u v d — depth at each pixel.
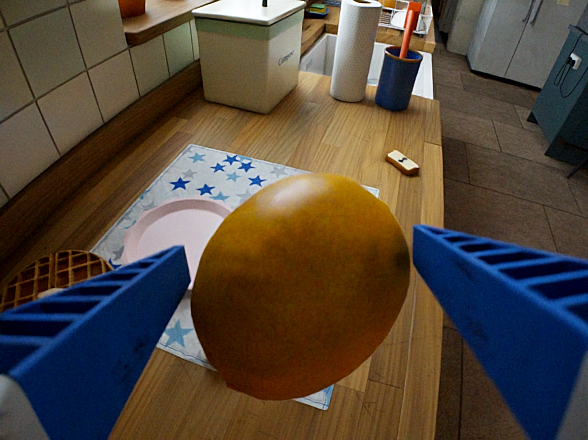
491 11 3.082
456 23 3.844
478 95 3.139
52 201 0.482
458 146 2.404
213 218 0.497
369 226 0.103
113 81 0.554
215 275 0.103
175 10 0.655
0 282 0.393
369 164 0.621
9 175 0.408
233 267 0.099
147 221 0.478
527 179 2.182
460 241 0.096
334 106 0.777
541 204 2.003
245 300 0.094
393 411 0.325
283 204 0.106
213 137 0.656
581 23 2.088
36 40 0.386
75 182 0.520
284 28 0.653
